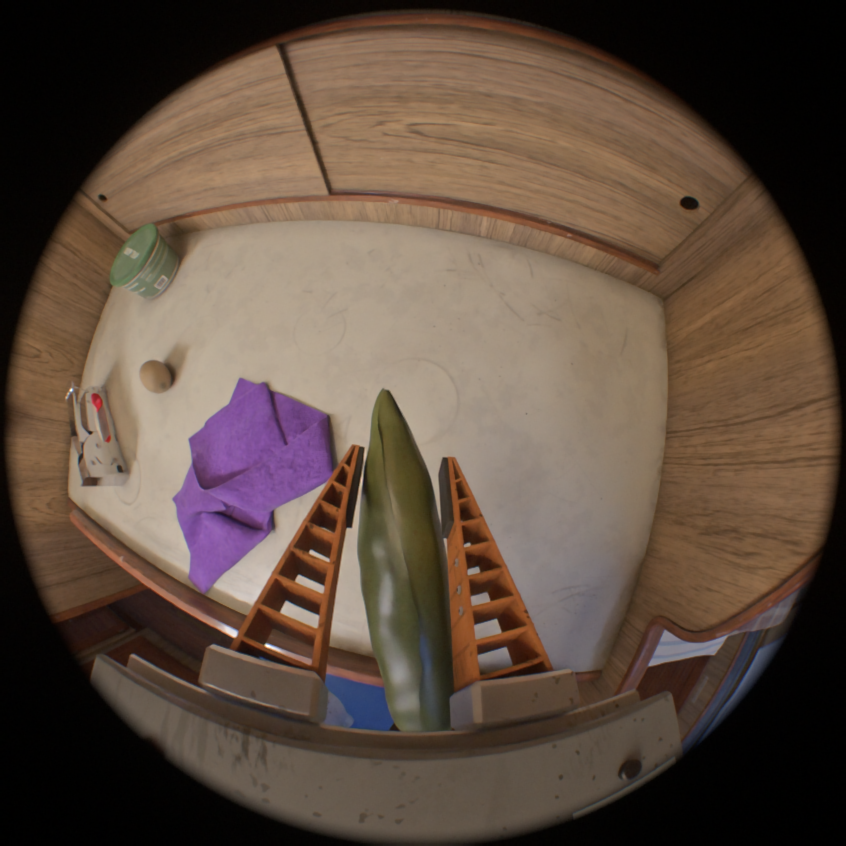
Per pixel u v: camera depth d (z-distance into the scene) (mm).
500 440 323
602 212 256
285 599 77
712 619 162
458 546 90
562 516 313
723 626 142
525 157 218
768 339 153
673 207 198
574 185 234
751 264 159
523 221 300
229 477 305
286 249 352
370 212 332
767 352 156
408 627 101
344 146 236
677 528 262
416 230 350
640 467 317
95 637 698
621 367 329
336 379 332
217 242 358
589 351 332
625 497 314
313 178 278
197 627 1102
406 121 199
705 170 129
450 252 346
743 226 147
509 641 72
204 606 284
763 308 154
